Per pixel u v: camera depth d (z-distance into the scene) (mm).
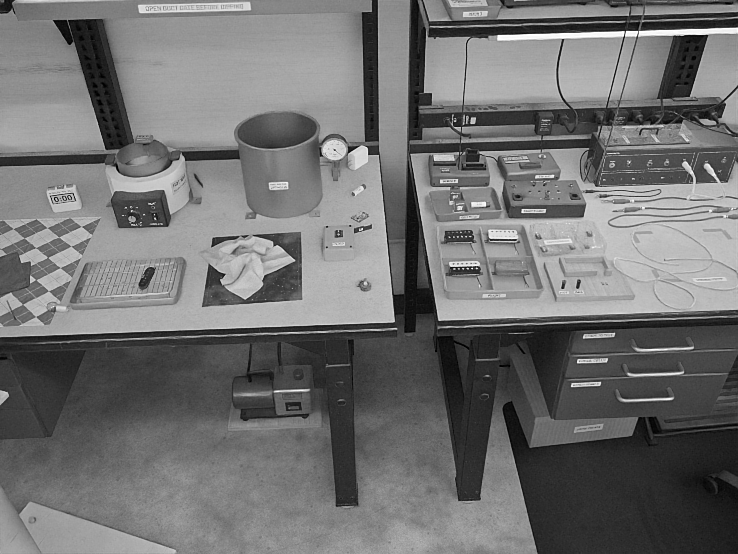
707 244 1645
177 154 1740
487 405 1700
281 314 1472
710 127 1867
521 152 2006
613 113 1903
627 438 2156
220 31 1926
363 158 1943
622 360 1597
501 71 2033
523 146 2006
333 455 1801
